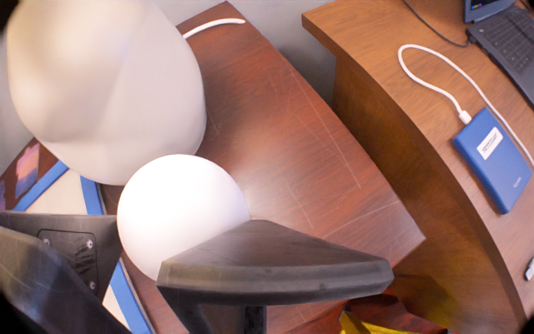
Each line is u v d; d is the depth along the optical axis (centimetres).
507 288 19.5
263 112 22.5
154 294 17.9
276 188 19.9
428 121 26.7
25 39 7.3
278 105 22.5
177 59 14.6
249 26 26.9
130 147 13.9
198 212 9.1
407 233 17.4
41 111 9.3
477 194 22.9
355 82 37.0
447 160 24.8
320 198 19.3
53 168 22.9
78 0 8.3
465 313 34.6
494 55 28.0
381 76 29.5
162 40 13.1
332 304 16.4
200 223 9.0
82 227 7.9
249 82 23.8
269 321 16.4
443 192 29.8
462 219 27.8
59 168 22.7
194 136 19.2
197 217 9.0
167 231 8.6
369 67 30.2
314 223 18.7
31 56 7.8
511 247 19.8
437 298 45.4
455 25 32.1
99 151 12.9
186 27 28.5
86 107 10.5
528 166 21.3
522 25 30.4
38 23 7.3
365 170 19.6
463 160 24.5
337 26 33.4
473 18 30.0
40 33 7.6
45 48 8.0
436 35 31.4
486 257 24.8
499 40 29.1
